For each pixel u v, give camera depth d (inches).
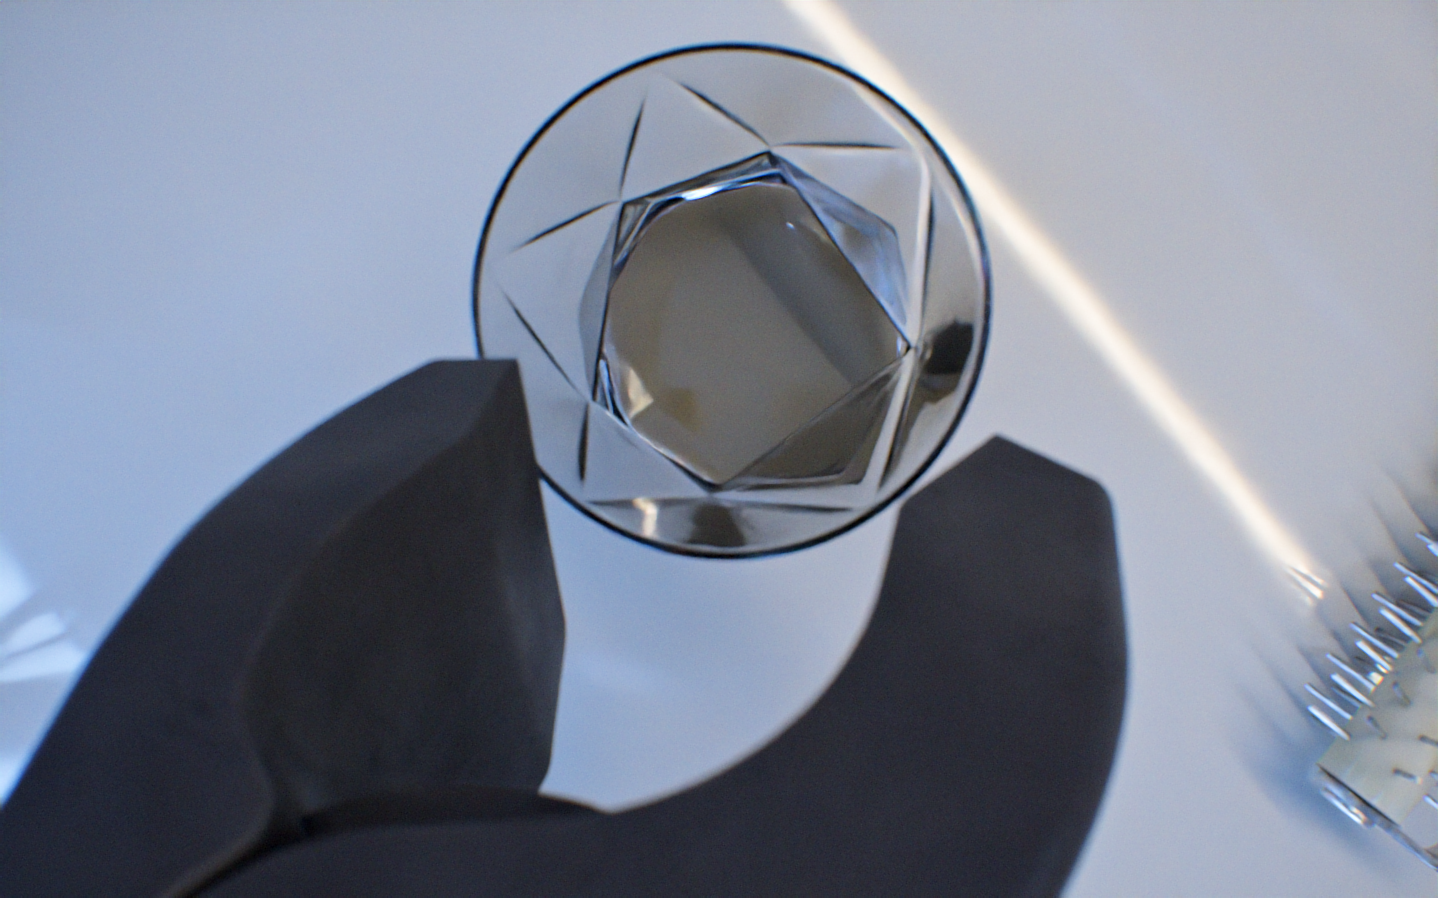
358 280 10.39
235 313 10.49
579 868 2.70
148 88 10.44
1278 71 9.77
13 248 10.61
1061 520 4.23
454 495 4.56
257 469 4.23
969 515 4.16
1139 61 9.85
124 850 2.69
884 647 3.39
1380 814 8.80
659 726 10.42
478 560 4.89
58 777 2.86
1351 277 9.83
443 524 4.53
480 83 10.23
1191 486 10.02
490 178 10.27
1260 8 9.75
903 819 2.83
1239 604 10.04
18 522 10.75
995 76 9.95
